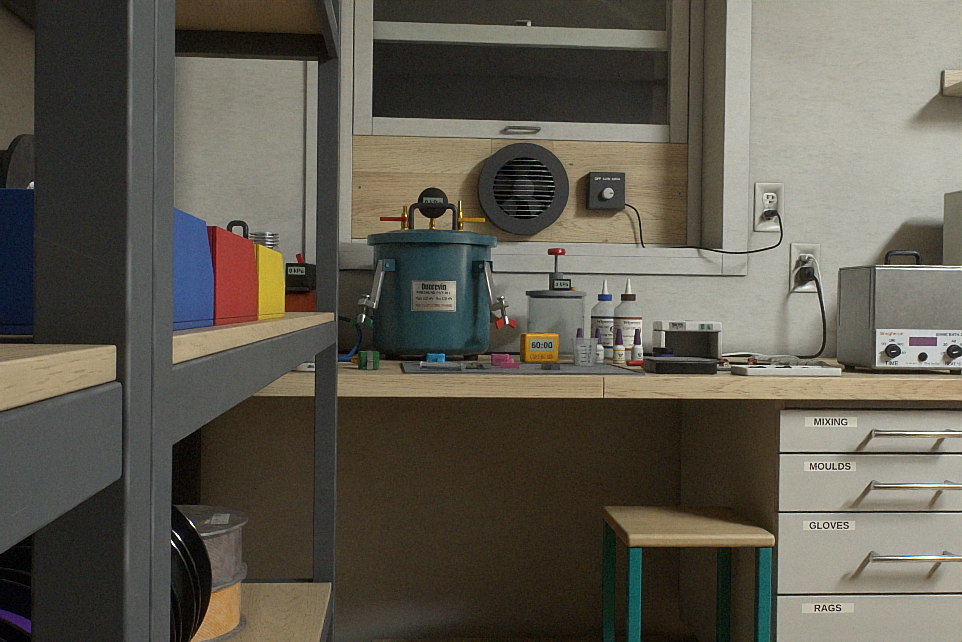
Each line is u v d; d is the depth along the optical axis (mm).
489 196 2515
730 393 1721
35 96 345
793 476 1763
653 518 1851
